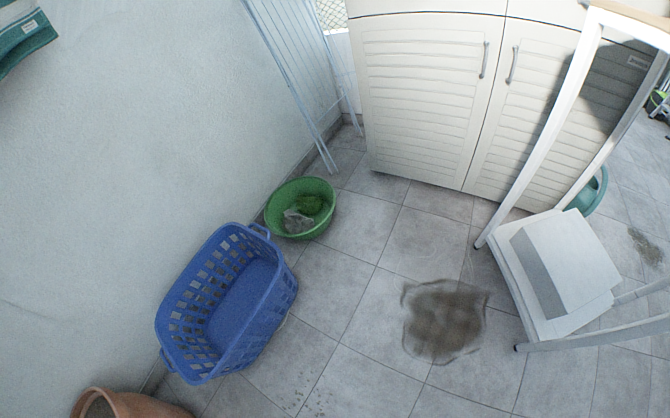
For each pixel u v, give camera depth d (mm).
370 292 766
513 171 641
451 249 777
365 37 560
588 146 389
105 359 462
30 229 261
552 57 312
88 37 261
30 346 237
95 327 438
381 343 645
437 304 671
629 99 222
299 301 810
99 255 448
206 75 601
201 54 553
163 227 635
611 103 267
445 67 516
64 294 351
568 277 376
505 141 581
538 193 631
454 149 732
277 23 749
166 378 684
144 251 585
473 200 877
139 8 328
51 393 259
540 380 397
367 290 773
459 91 551
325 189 1029
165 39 435
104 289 468
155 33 402
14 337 198
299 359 670
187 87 562
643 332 112
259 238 726
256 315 576
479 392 455
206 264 842
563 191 551
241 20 611
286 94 964
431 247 806
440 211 892
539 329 402
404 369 573
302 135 1173
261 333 754
